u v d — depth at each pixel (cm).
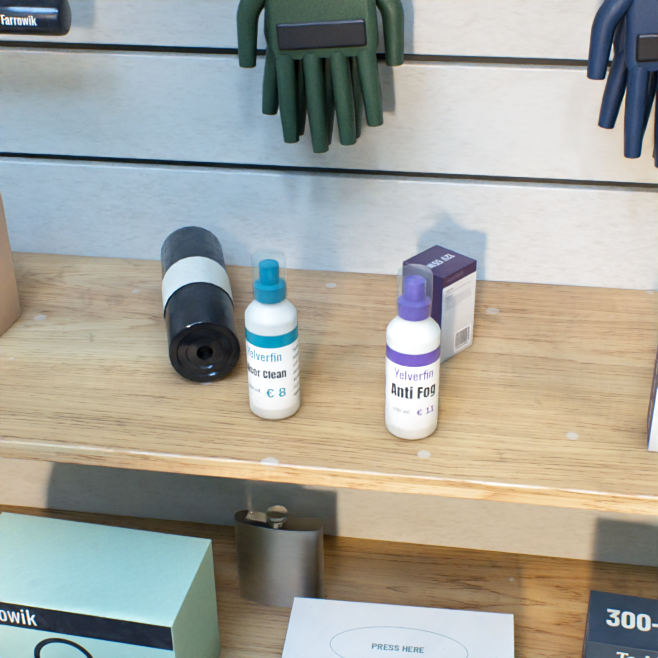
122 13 110.6
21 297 116.7
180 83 113.2
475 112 109.9
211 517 140.1
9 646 111.6
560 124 109.2
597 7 103.4
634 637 103.4
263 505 137.9
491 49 106.7
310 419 97.8
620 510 89.4
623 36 95.9
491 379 102.5
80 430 97.0
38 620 108.9
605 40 94.6
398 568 133.6
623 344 107.2
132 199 120.4
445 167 113.1
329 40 98.0
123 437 96.0
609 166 110.4
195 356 101.1
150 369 104.9
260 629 125.8
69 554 114.0
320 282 118.4
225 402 100.1
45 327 111.6
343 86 100.0
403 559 134.9
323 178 115.8
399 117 111.3
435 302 102.1
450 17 105.9
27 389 102.4
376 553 135.8
